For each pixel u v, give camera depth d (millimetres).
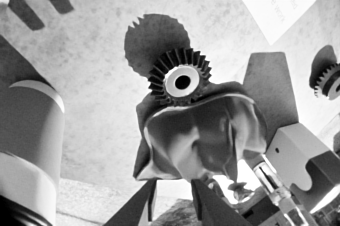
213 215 62
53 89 128
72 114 147
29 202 59
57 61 122
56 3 104
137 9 120
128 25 124
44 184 73
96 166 187
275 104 218
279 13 151
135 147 188
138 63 140
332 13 169
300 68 198
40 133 87
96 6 112
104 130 165
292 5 150
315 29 174
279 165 248
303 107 242
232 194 327
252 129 184
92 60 129
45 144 86
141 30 128
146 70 145
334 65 199
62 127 116
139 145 188
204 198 78
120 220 58
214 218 59
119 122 165
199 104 173
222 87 178
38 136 84
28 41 109
